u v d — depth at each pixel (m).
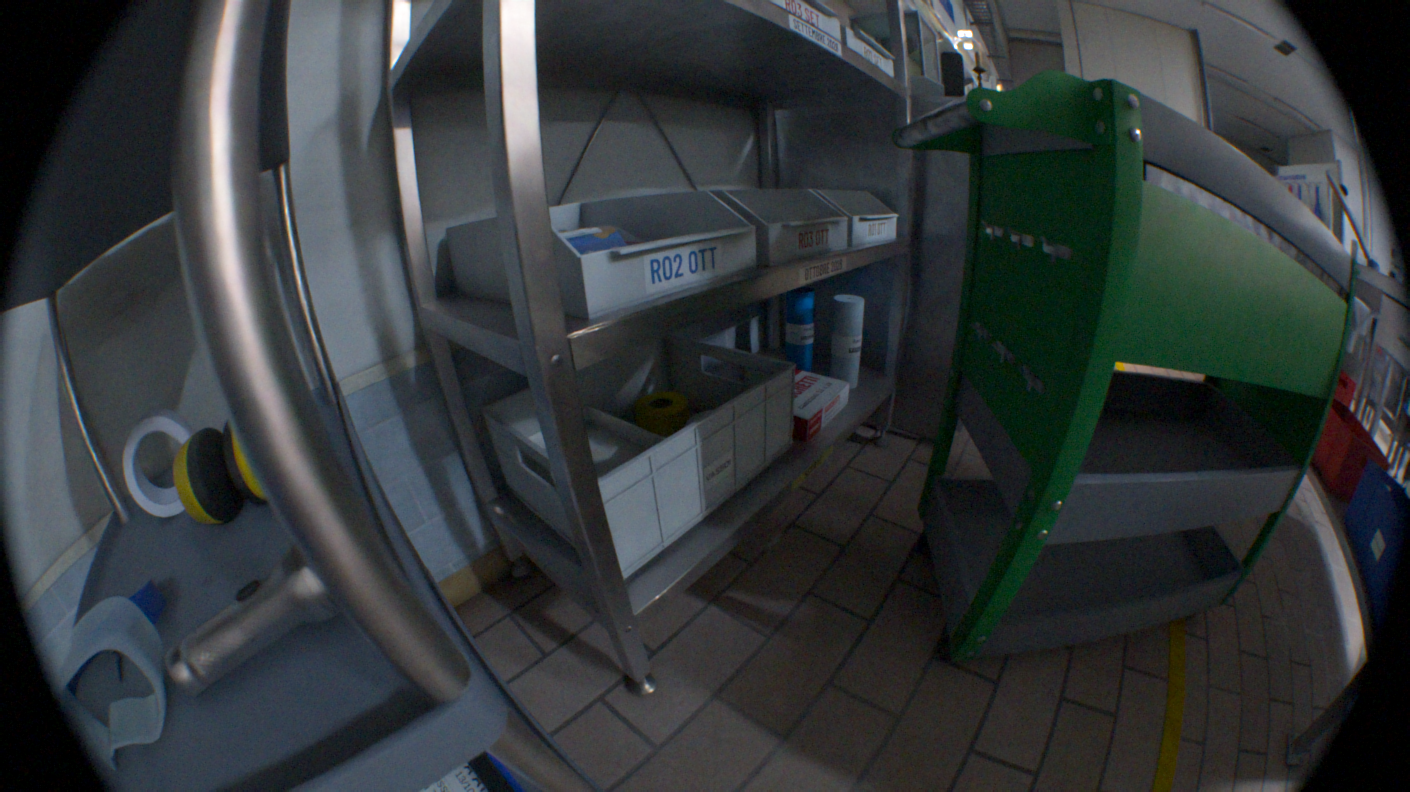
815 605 0.708
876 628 0.647
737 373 1.108
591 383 0.778
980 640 0.462
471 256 0.486
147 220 0.153
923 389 1.071
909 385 1.095
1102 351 0.273
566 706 0.549
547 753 0.174
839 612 0.688
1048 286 0.347
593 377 0.778
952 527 0.627
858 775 0.427
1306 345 0.159
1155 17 2.057
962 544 0.695
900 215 0.853
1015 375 0.432
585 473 0.379
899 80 0.702
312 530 0.078
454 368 0.592
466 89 0.478
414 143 0.458
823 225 0.606
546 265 0.294
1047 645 0.464
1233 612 0.380
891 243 0.794
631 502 0.506
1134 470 0.448
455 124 0.491
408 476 0.598
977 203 0.496
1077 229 0.280
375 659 0.148
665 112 0.765
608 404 0.823
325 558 0.082
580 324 0.350
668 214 0.561
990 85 3.772
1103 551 0.598
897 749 0.451
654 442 0.650
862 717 0.508
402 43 0.349
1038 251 0.358
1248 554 0.335
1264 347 0.199
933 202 0.858
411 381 0.569
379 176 0.439
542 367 0.318
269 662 0.127
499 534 0.727
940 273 0.921
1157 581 0.490
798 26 0.405
